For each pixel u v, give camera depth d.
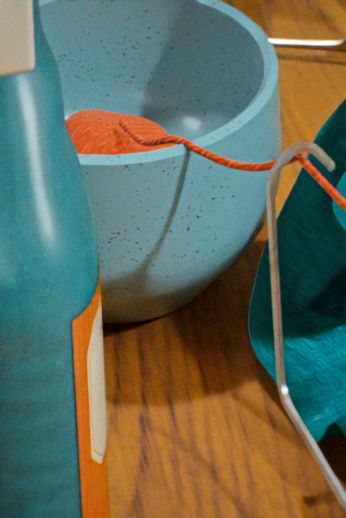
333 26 0.872
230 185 0.618
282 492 0.580
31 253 0.444
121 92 0.734
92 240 0.465
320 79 0.825
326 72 0.830
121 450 0.601
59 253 0.448
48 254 0.446
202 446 0.601
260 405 0.619
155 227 0.607
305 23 0.875
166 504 0.577
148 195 0.600
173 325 0.661
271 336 0.639
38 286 0.446
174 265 0.617
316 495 0.579
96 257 0.469
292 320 0.653
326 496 0.578
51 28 0.710
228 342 0.651
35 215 0.445
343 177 0.597
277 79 0.643
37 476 0.474
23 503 0.478
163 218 0.606
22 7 0.405
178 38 0.715
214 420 0.613
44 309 0.448
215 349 0.648
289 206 0.634
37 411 0.464
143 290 0.621
